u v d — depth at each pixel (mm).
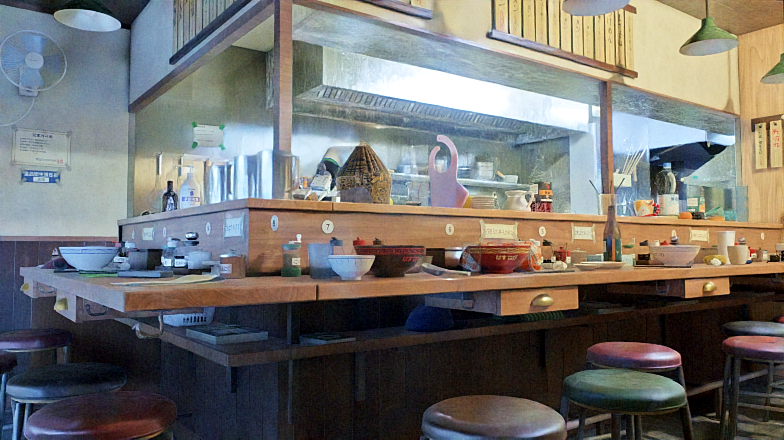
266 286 1327
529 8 2861
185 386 2819
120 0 3534
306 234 1877
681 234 3180
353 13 2283
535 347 2805
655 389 1519
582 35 3109
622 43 3303
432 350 2442
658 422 3126
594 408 1546
